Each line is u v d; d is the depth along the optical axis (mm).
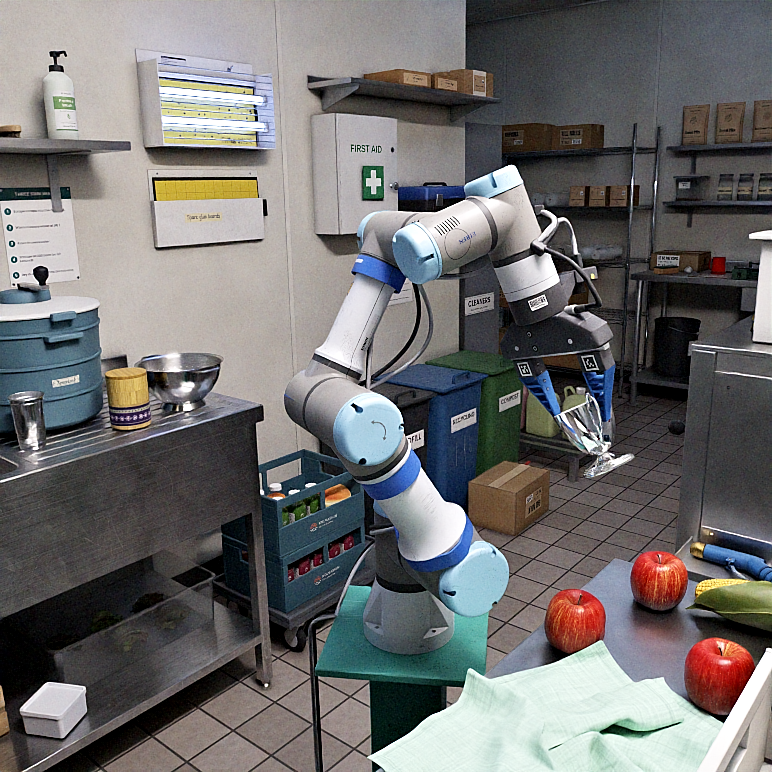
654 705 813
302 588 2500
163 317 2618
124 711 1927
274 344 3033
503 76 5975
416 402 3102
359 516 2676
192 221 2623
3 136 2001
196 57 2562
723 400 1546
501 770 719
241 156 2773
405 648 1013
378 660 1003
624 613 1043
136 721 2188
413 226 788
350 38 3109
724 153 5066
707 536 1621
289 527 2419
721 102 5012
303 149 3000
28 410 1745
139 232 2499
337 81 2867
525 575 2976
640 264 5589
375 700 1057
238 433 2060
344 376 877
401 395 3063
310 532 2496
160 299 2599
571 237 893
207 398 2194
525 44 5803
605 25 5389
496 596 906
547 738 784
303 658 2474
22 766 1742
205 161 2657
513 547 3211
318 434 831
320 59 2999
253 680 2366
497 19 5898
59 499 1684
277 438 3121
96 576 1785
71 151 2131
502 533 3343
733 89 4949
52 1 2172
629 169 5495
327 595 2533
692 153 5191
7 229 2170
